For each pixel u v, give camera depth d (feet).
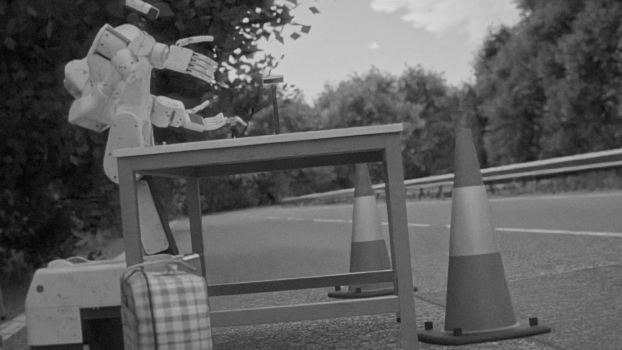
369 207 21.624
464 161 14.071
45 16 27.099
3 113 28.731
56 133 29.250
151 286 9.687
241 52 38.099
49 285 13.682
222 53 30.563
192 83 35.128
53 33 30.815
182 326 9.519
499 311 13.814
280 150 12.085
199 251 16.541
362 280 16.459
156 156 12.126
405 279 12.019
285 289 16.491
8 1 34.037
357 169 21.765
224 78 35.522
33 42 30.606
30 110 29.476
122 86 13.304
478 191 14.022
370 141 12.057
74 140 29.142
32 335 13.696
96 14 27.250
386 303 12.020
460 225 13.988
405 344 12.006
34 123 29.671
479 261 13.866
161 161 12.123
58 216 38.088
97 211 43.817
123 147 14.147
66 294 13.665
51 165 42.746
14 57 31.394
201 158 12.110
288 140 12.052
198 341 9.554
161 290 9.665
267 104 44.487
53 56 32.238
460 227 13.985
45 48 30.545
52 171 43.519
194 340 9.535
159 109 14.977
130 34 13.888
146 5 14.320
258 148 12.093
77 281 13.661
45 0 26.070
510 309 13.959
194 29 30.814
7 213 40.752
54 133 29.219
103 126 13.712
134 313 9.705
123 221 12.124
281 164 16.527
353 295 21.029
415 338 12.004
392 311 12.017
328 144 12.071
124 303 10.914
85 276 13.657
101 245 75.748
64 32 26.743
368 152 16.491
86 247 71.031
